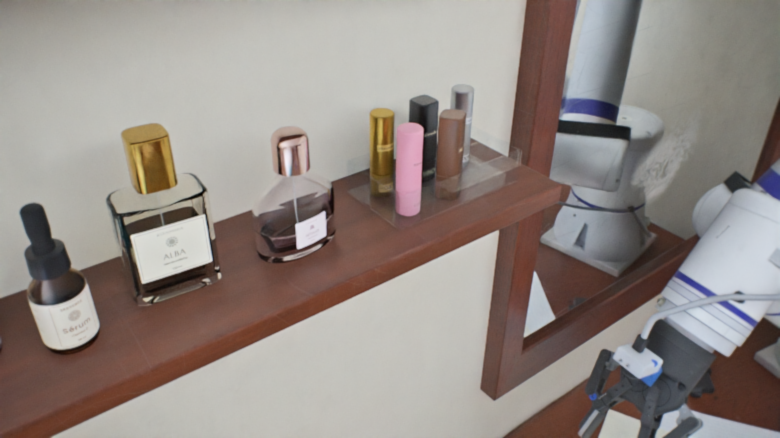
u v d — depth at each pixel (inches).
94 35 16.89
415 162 20.63
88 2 16.46
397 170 21.00
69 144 17.72
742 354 47.93
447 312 32.25
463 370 35.63
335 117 22.81
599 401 31.44
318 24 20.78
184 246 17.68
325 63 21.58
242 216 21.84
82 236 19.10
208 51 18.96
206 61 19.06
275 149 18.35
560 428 42.29
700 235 37.22
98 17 16.76
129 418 23.11
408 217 21.90
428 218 21.87
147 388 16.38
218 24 18.79
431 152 23.00
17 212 17.67
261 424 27.53
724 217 29.21
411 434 35.28
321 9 20.61
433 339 32.54
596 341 44.72
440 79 25.05
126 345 16.80
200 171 20.53
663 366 29.19
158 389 23.34
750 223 28.09
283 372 26.94
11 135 16.73
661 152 37.55
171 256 17.61
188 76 18.93
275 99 21.03
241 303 18.22
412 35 23.28
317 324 26.91
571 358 43.46
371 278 19.71
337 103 22.60
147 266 17.37
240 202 21.96
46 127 17.17
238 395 25.94
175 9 17.86
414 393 33.67
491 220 22.13
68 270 15.72
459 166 21.90
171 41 18.18
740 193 29.14
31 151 17.20
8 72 16.05
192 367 16.98
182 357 16.63
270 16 19.66
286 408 28.06
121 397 16.01
